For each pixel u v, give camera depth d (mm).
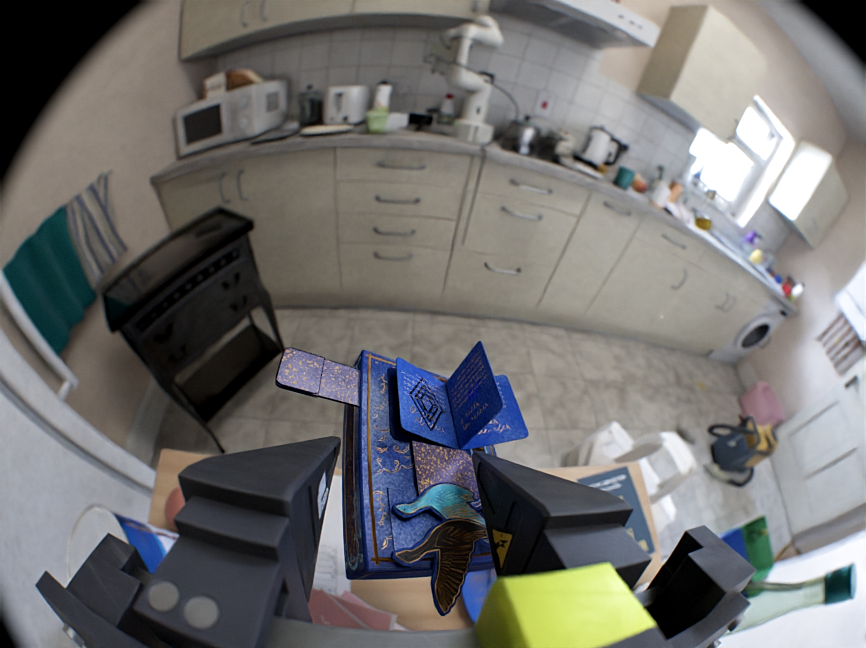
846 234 732
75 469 172
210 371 919
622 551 54
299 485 53
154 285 411
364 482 89
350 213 980
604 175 1075
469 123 764
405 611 268
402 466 103
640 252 1206
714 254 1155
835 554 510
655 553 356
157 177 502
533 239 1167
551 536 57
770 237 1433
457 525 96
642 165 1220
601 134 954
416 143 759
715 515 1272
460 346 1488
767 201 1165
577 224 1097
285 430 1066
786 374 1626
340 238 1068
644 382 1677
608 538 58
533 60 758
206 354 1136
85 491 189
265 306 839
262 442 1014
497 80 867
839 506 897
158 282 419
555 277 1354
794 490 1362
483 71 822
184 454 283
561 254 1246
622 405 1527
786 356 1617
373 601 266
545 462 1247
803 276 1311
